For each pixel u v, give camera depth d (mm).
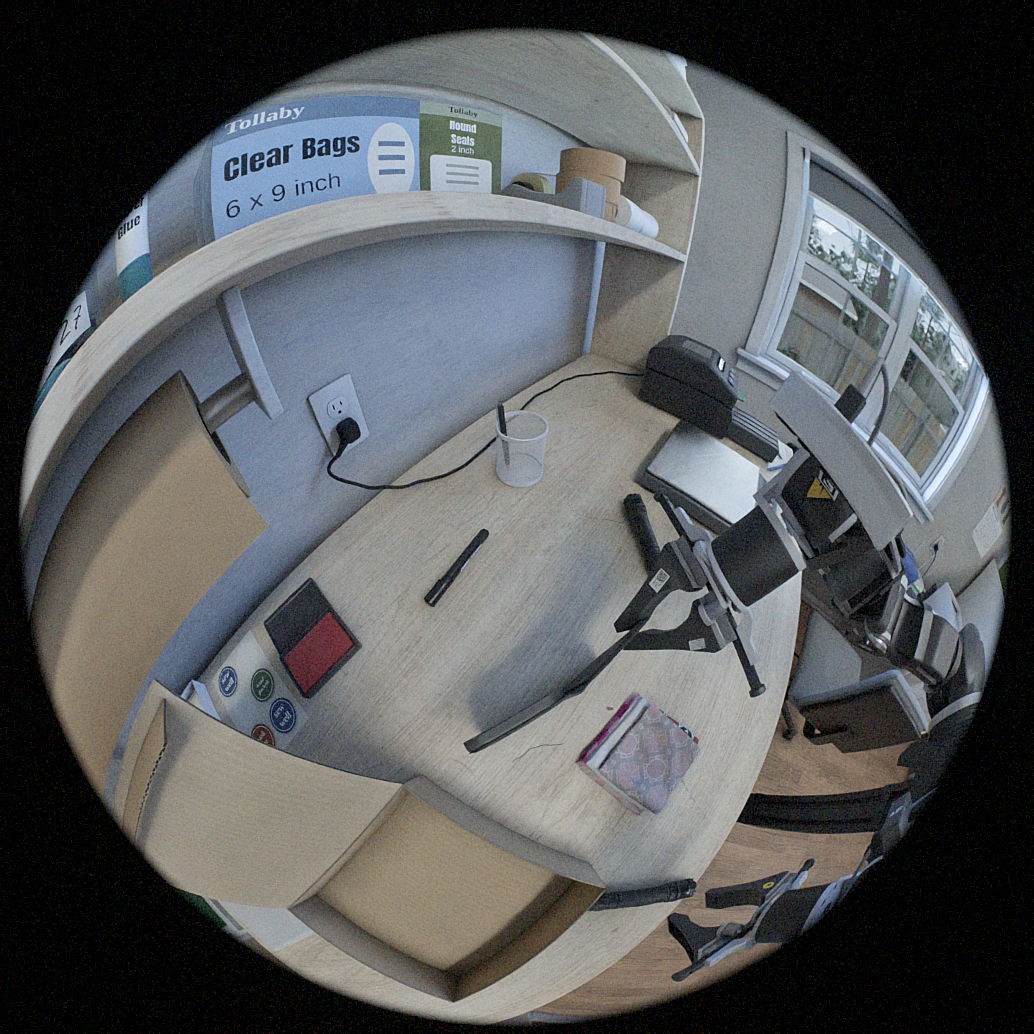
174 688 229
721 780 229
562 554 428
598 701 309
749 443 598
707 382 550
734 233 535
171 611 105
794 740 813
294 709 273
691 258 729
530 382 762
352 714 285
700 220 578
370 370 379
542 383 726
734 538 164
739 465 503
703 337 943
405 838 197
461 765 263
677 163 253
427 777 251
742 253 578
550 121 186
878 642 124
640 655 341
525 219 141
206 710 218
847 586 128
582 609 379
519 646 350
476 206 111
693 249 694
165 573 98
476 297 450
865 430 643
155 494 83
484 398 644
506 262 442
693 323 929
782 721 894
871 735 278
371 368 378
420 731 283
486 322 510
